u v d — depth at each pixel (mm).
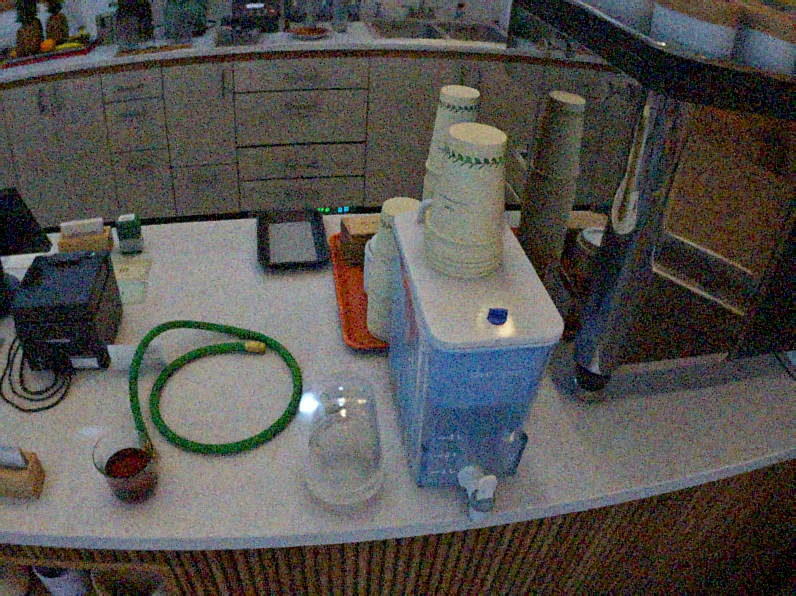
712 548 1070
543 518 841
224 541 698
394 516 734
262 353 952
